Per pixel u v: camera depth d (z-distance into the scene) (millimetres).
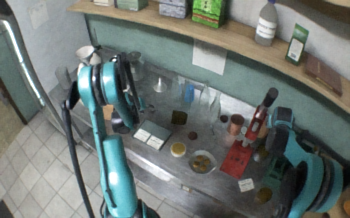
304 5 617
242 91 1203
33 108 2346
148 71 1520
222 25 872
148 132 1184
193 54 1217
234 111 1275
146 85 1427
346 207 790
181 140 1153
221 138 1155
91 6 1097
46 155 2032
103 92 428
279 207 233
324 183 223
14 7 846
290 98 1023
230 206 918
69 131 405
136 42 1416
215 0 752
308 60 701
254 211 880
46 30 1208
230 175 1008
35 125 2295
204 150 1111
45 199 1693
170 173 1032
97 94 427
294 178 255
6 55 1600
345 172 227
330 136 968
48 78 1444
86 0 1201
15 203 1586
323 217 790
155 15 938
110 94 434
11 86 1857
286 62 711
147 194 1807
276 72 975
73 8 1126
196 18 870
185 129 1198
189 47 1198
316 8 574
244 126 1203
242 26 875
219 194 953
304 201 232
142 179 1699
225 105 1306
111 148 446
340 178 218
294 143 479
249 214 874
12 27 909
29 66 1218
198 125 1214
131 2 951
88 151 2085
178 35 1177
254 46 768
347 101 586
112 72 427
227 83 1229
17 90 1978
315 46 724
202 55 1185
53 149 2086
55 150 2079
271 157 1065
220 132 1181
